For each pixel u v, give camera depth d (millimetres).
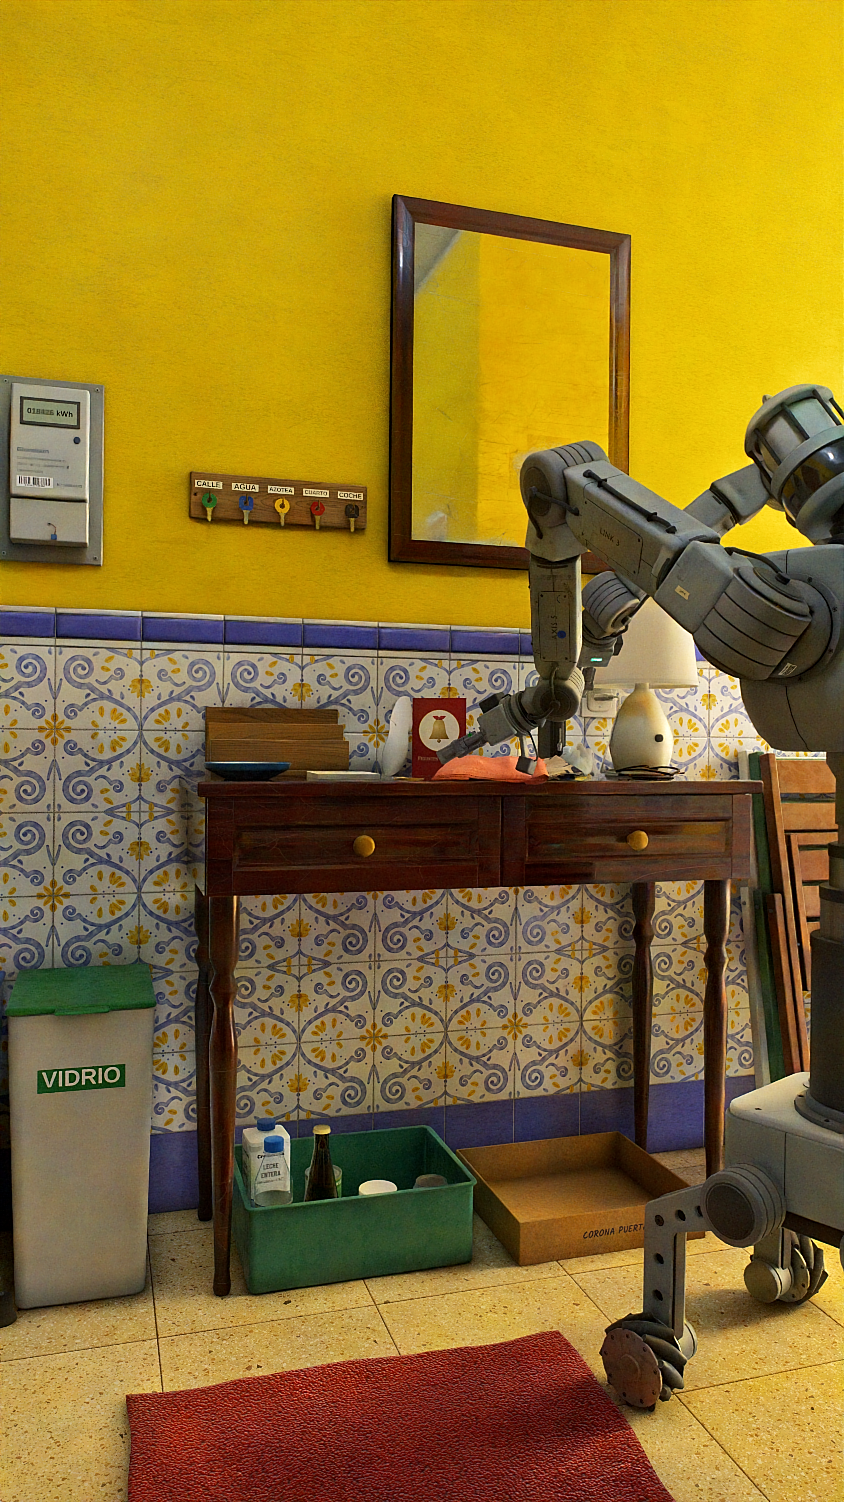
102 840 1893
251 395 1978
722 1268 1743
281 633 1980
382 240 2053
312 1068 2011
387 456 2058
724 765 2279
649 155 2227
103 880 1894
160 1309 1600
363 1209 1694
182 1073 1938
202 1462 1251
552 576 1478
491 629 2112
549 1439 1299
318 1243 1672
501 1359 1466
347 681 2027
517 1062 2138
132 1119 1628
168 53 1928
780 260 2327
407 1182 1994
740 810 1866
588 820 1778
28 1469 1241
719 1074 1898
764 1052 2160
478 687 2108
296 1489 1206
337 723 1989
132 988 1705
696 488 2266
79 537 1832
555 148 2162
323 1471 1237
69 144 1877
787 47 2330
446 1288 1672
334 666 2019
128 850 1907
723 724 2278
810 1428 1331
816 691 1208
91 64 1888
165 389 1931
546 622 1518
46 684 1863
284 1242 1656
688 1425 1336
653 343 2232
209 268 1953
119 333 1906
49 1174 1594
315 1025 2012
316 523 1982
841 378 2377
